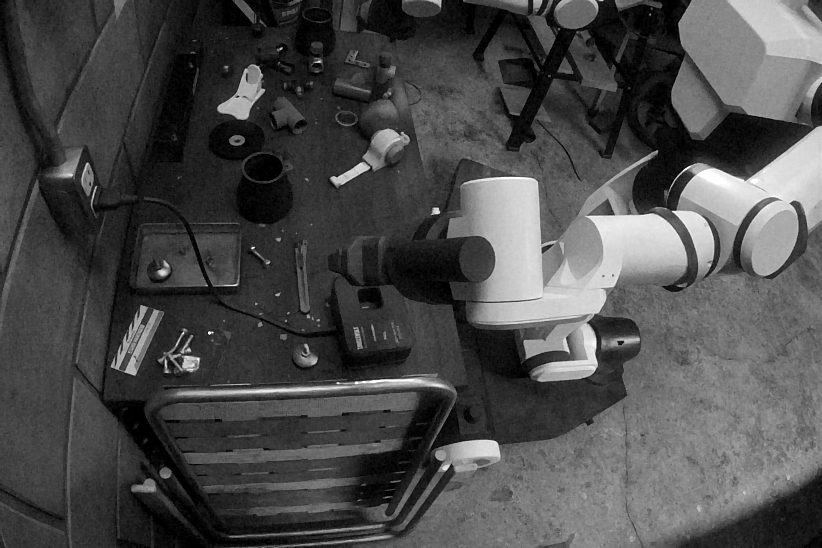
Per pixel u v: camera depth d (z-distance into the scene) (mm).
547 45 2189
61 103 515
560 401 1499
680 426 1722
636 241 422
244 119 995
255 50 1134
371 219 923
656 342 1913
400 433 884
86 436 573
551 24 831
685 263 435
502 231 392
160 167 888
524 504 1465
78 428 550
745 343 2013
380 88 1141
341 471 993
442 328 829
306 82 1073
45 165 472
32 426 422
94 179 534
